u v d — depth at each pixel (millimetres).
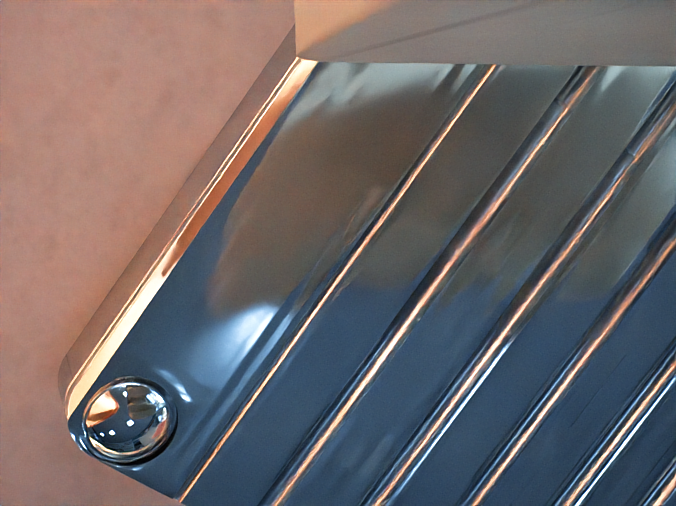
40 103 120
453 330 129
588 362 134
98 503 135
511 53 91
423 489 134
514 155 125
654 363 136
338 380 127
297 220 121
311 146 119
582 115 124
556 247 130
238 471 128
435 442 132
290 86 118
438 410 133
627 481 140
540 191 126
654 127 128
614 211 129
